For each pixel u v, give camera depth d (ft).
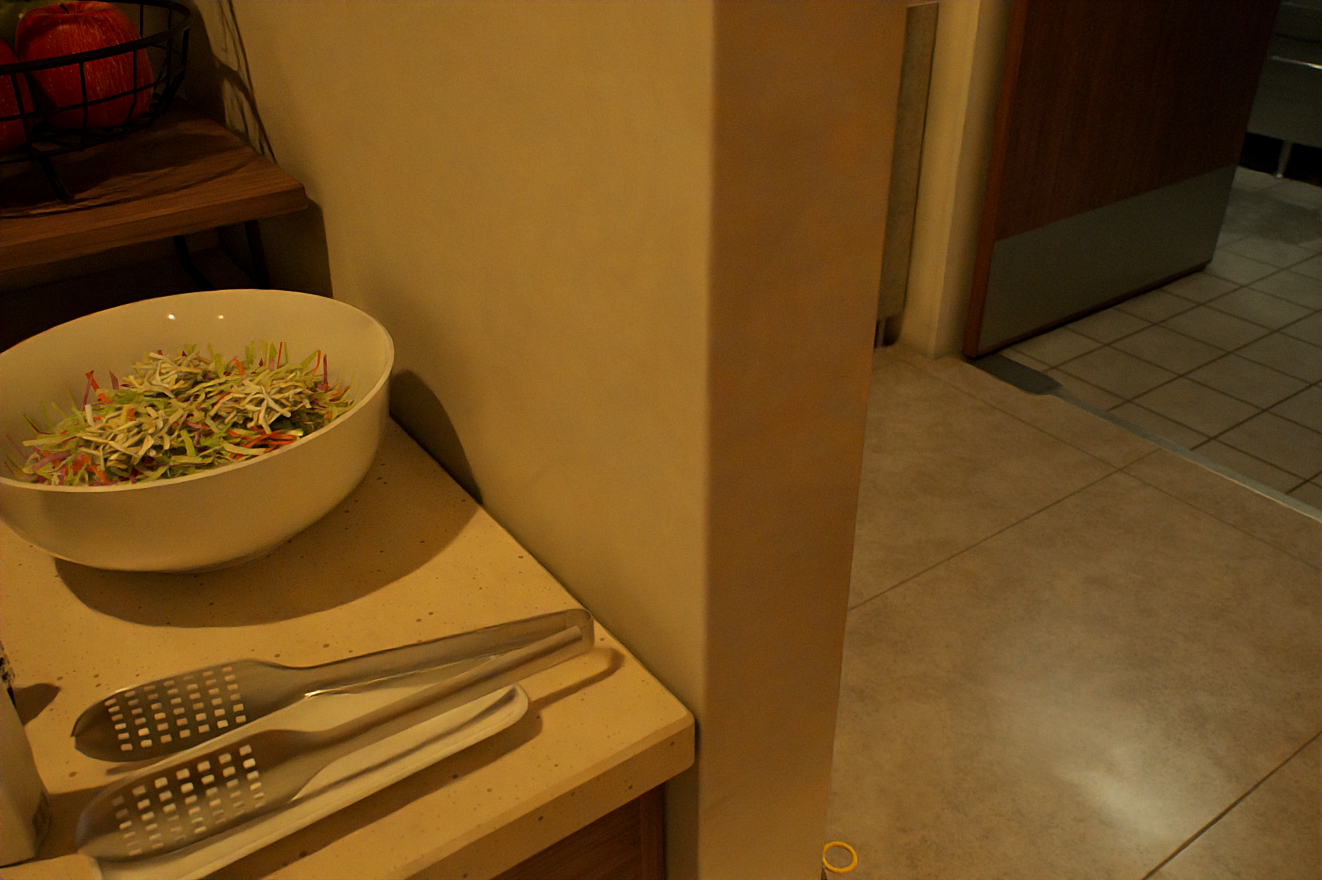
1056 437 7.614
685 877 1.686
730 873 1.684
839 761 5.147
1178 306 9.437
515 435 1.705
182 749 1.407
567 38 1.232
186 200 2.030
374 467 1.999
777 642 1.498
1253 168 12.642
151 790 1.213
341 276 2.189
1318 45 11.481
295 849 1.287
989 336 8.545
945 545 6.570
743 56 1.055
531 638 1.520
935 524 6.754
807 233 1.205
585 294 1.380
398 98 1.679
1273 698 5.459
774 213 1.164
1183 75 8.600
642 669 1.539
